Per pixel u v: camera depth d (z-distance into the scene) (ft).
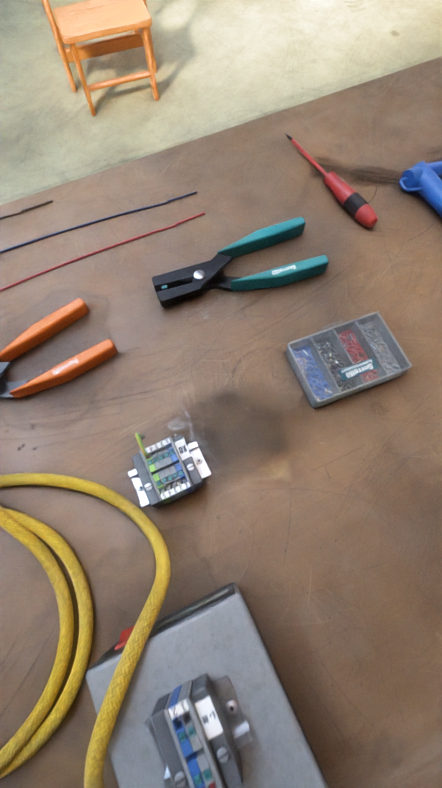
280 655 1.060
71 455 1.260
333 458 1.248
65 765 0.981
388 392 1.326
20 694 1.034
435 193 1.545
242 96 6.290
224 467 1.242
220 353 1.384
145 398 1.327
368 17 7.000
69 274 1.510
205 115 6.141
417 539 1.161
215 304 1.456
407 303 1.449
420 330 1.409
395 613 1.093
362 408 1.307
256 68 6.533
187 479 1.112
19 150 5.909
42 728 0.979
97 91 6.368
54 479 1.194
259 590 1.117
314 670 1.048
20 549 1.161
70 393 1.335
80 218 1.608
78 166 5.780
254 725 0.781
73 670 1.021
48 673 1.050
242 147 1.743
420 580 1.122
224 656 0.823
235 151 1.734
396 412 1.301
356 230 1.572
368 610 1.097
